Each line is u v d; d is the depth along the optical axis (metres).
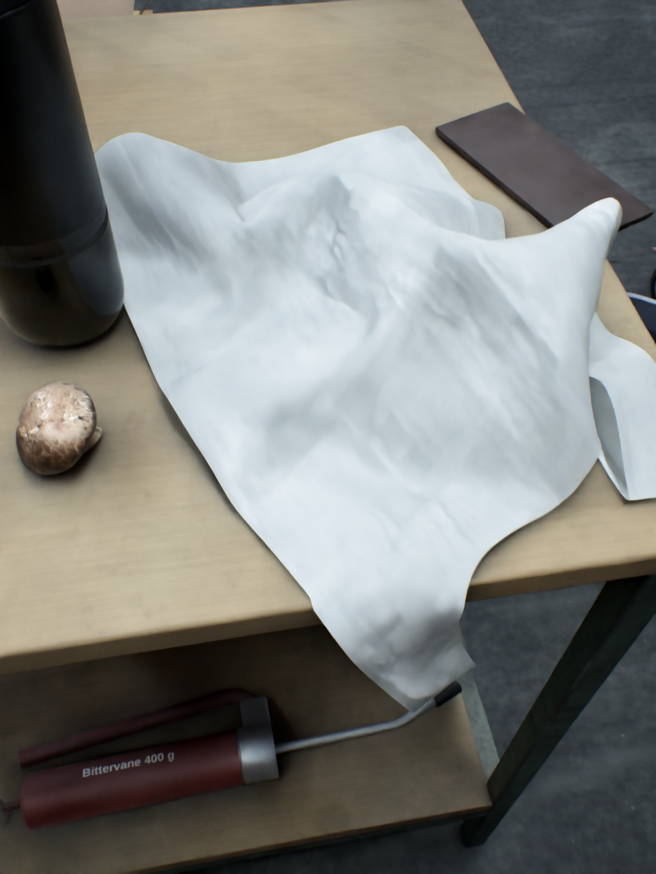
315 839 0.849
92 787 0.819
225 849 0.834
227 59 0.695
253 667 0.950
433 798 0.866
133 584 0.395
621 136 2.008
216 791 0.868
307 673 0.947
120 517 0.418
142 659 0.955
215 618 0.385
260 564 0.403
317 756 0.890
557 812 1.065
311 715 0.917
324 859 1.028
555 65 2.209
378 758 0.890
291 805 0.860
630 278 1.695
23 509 0.420
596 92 2.129
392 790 0.870
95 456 0.441
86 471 0.435
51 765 0.882
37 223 0.408
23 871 0.821
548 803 1.072
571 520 0.420
